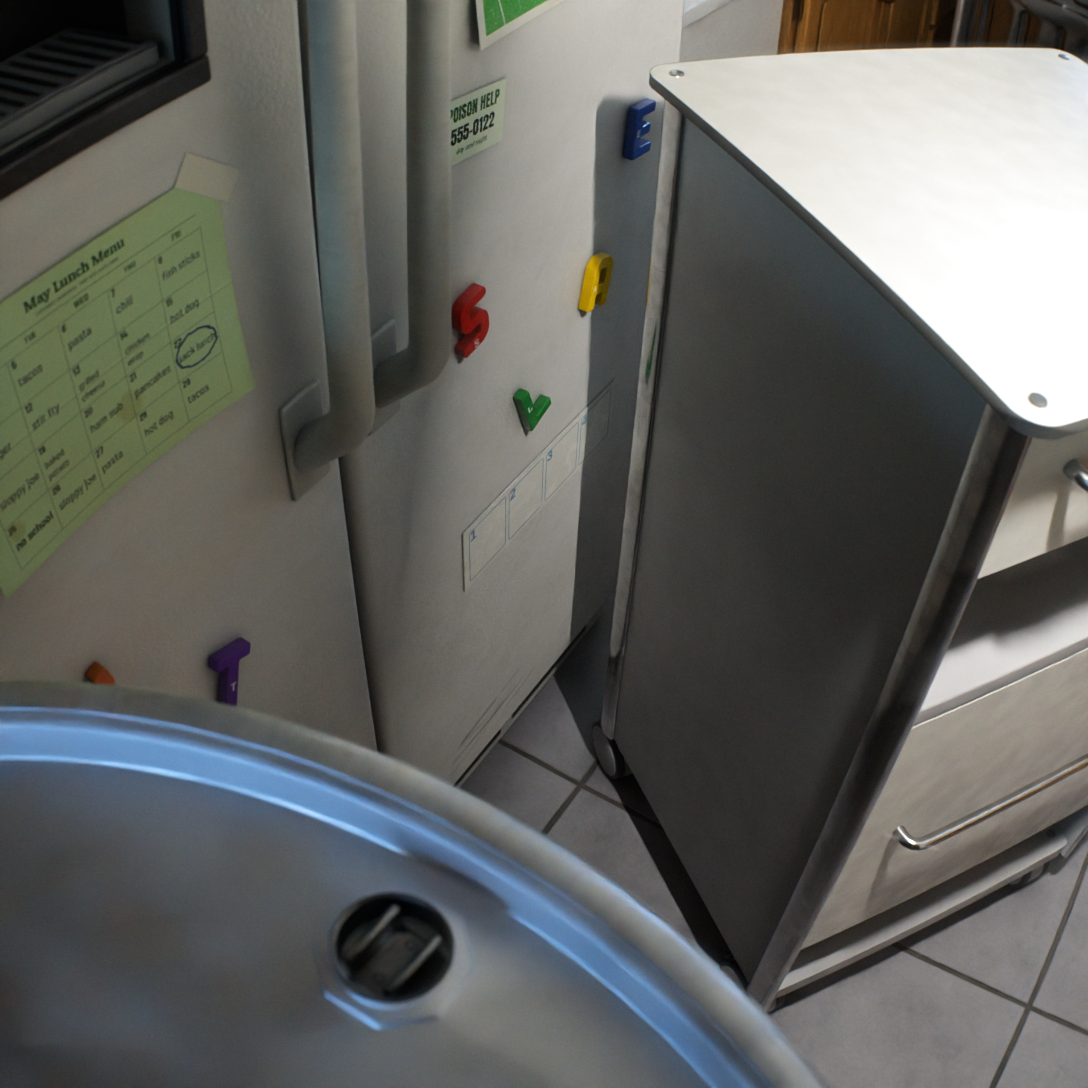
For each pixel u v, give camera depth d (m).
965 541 0.630
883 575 0.732
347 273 0.626
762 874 1.041
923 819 0.914
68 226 0.509
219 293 0.627
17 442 0.538
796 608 0.857
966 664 0.782
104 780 0.432
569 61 0.838
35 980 0.370
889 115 0.777
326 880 0.408
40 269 0.506
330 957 0.377
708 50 1.464
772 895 1.030
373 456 0.850
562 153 0.893
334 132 0.561
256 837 0.419
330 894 0.405
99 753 0.433
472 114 0.759
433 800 0.404
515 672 1.296
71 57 0.508
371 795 0.407
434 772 1.214
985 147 0.754
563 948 0.392
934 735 0.795
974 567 0.636
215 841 0.417
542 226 0.919
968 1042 1.169
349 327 0.653
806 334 0.742
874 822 0.867
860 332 0.683
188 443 0.662
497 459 1.031
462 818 0.399
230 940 0.389
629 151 0.977
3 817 0.417
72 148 0.484
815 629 0.837
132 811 0.423
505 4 0.724
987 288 0.623
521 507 1.116
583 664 1.541
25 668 0.610
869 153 0.730
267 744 0.417
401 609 0.992
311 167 0.663
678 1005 0.355
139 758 0.432
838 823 0.860
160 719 0.422
